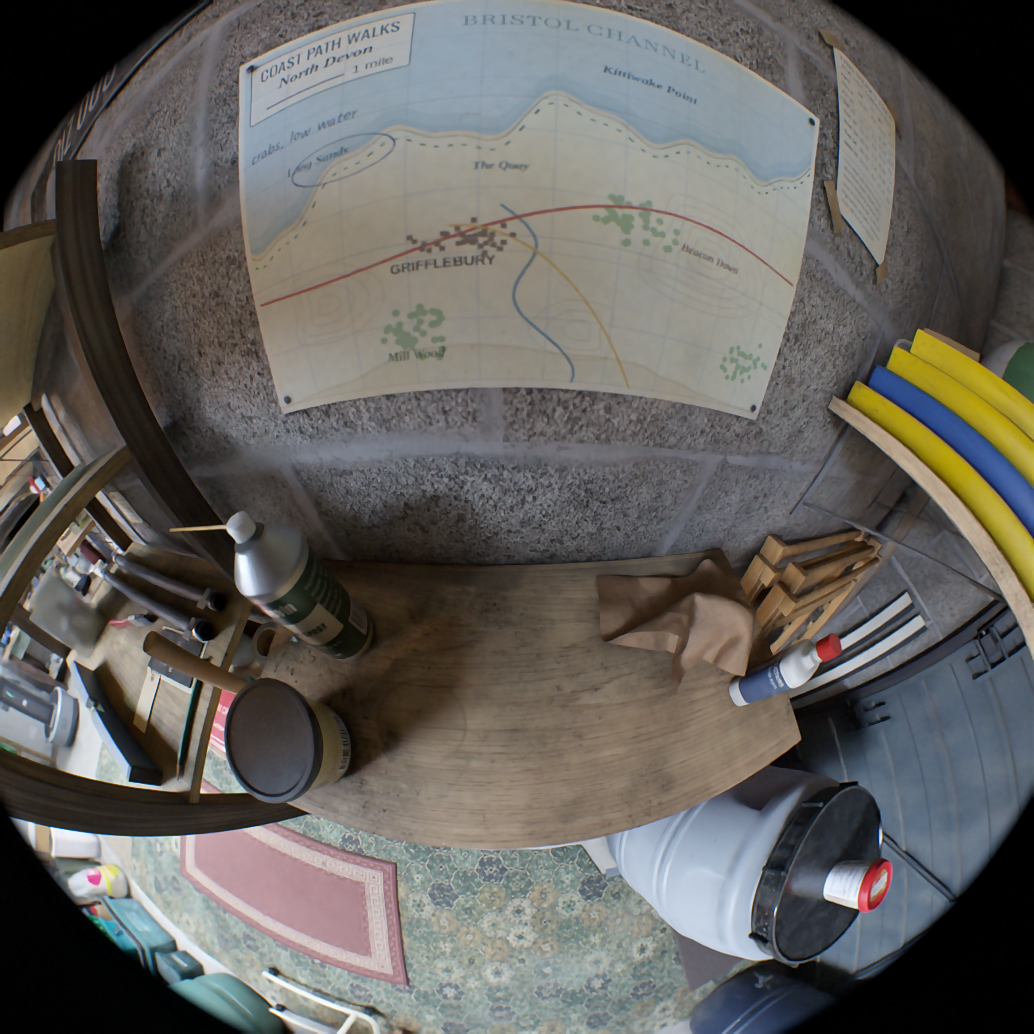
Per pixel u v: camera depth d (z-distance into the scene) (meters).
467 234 0.099
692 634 0.204
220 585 0.248
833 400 0.150
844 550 0.313
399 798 0.123
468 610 0.269
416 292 0.121
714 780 0.119
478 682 0.213
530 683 0.214
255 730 0.093
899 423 0.077
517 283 0.122
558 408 0.185
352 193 0.068
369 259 0.101
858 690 0.318
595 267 0.114
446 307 0.130
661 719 0.178
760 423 0.187
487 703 0.199
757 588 0.334
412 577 0.295
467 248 0.106
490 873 0.424
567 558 0.318
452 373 0.161
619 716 0.186
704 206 0.073
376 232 0.090
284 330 0.119
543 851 0.514
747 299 0.112
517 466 0.222
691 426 0.194
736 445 0.206
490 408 0.183
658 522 0.282
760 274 0.096
